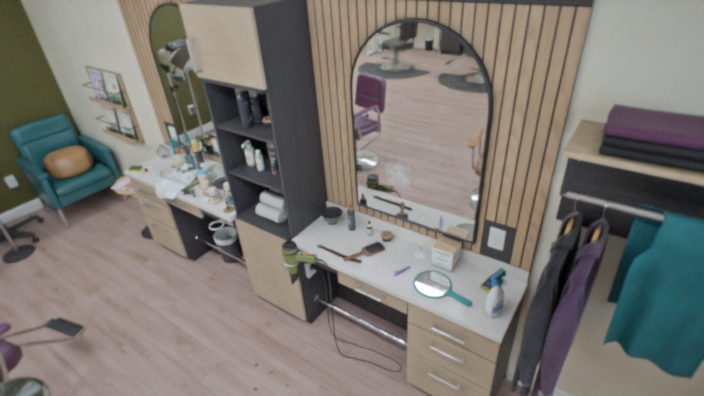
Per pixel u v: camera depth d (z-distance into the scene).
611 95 1.494
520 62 1.598
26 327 3.059
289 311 2.906
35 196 4.396
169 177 3.115
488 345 1.891
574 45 1.463
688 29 1.290
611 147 1.319
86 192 4.116
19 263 3.686
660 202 1.554
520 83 1.629
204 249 3.631
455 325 1.954
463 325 1.899
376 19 1.859
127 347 2.857
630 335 1.565
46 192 3.842
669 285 1.387
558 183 1.760
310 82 2.217
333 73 2.136
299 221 2.477
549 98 1.594
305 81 2.182
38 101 4.187
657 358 1.544
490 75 1.681
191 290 3.283
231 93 2.407
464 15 1.627
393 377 2.555
